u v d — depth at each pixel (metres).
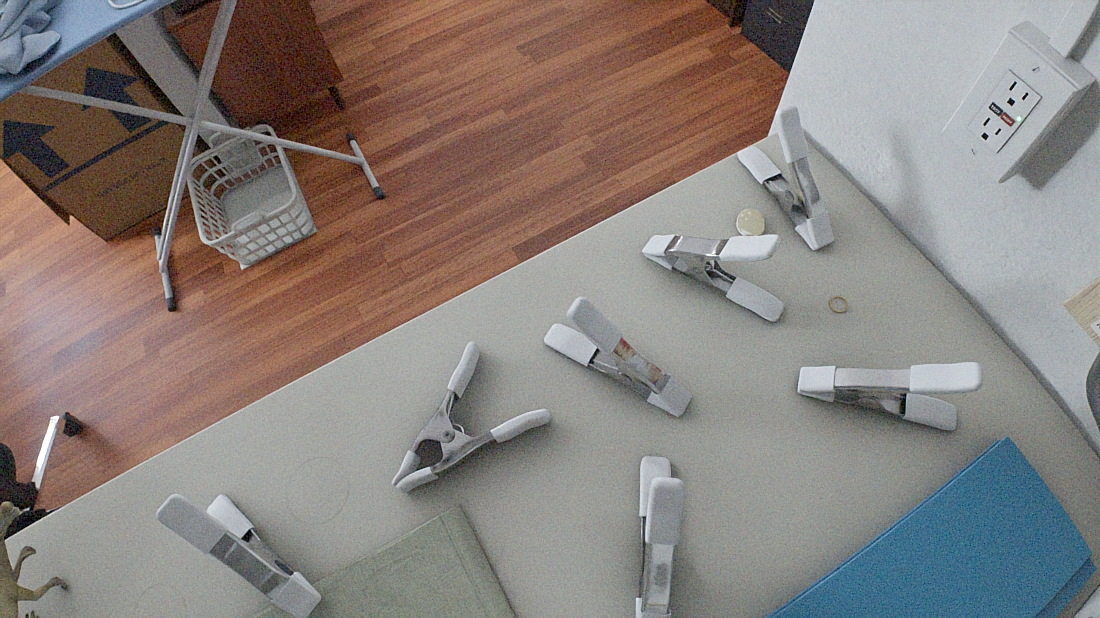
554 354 0.564
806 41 0.596
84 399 1.597
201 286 1.748
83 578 0.493
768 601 0.446
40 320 1.753
